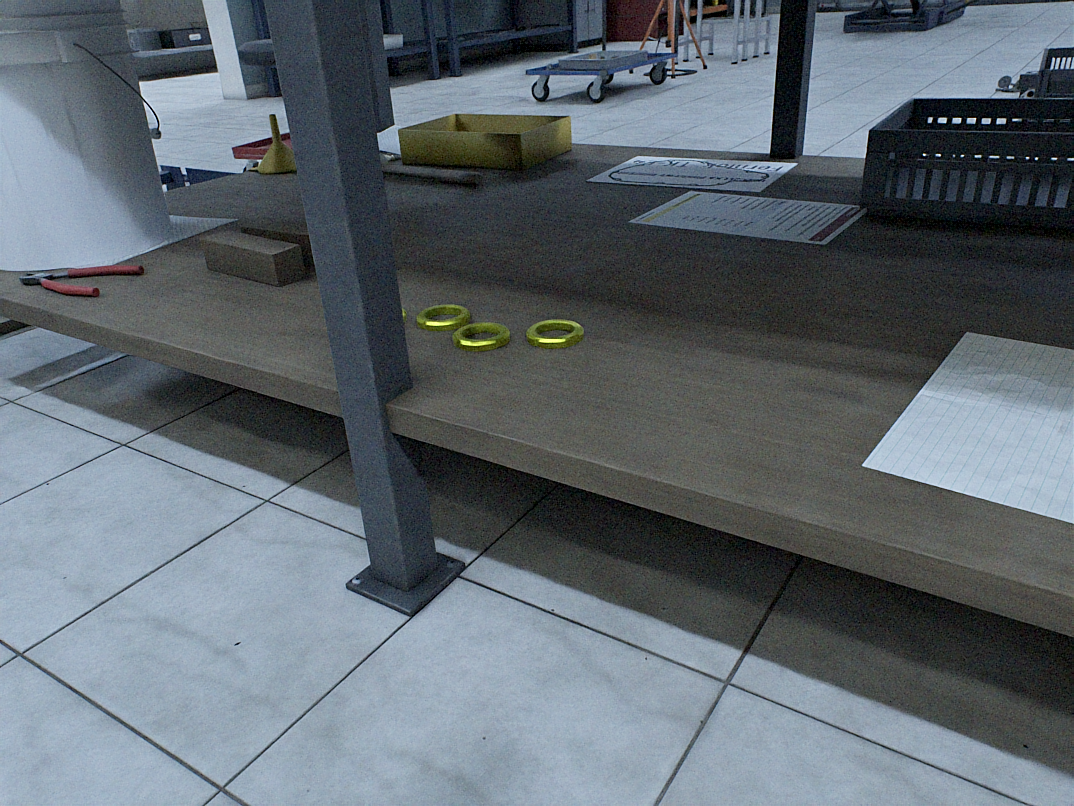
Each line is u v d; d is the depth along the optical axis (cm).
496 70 572.9
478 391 77.3
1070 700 69.7
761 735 68.1
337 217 68.1
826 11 907.5
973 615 79.0
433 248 120.1
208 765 68.7
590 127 340.6
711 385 75.6
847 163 152.8
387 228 71.7
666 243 115.5
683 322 89.4
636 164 162.6
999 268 98.4
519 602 84.1
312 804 64.8
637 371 79.2
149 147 127.8
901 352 79.5
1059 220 109.2
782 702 71.0
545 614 82.3
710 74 477.2
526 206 138.9
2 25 106.8
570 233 122.9
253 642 81.3
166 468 112.5
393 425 76.8
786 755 66.3
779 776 64.6
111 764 69.5
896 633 77.4
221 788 66.9
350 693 74.7
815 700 71.0
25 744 72.0
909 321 86.0
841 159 156.0
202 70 706.7
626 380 77.6
